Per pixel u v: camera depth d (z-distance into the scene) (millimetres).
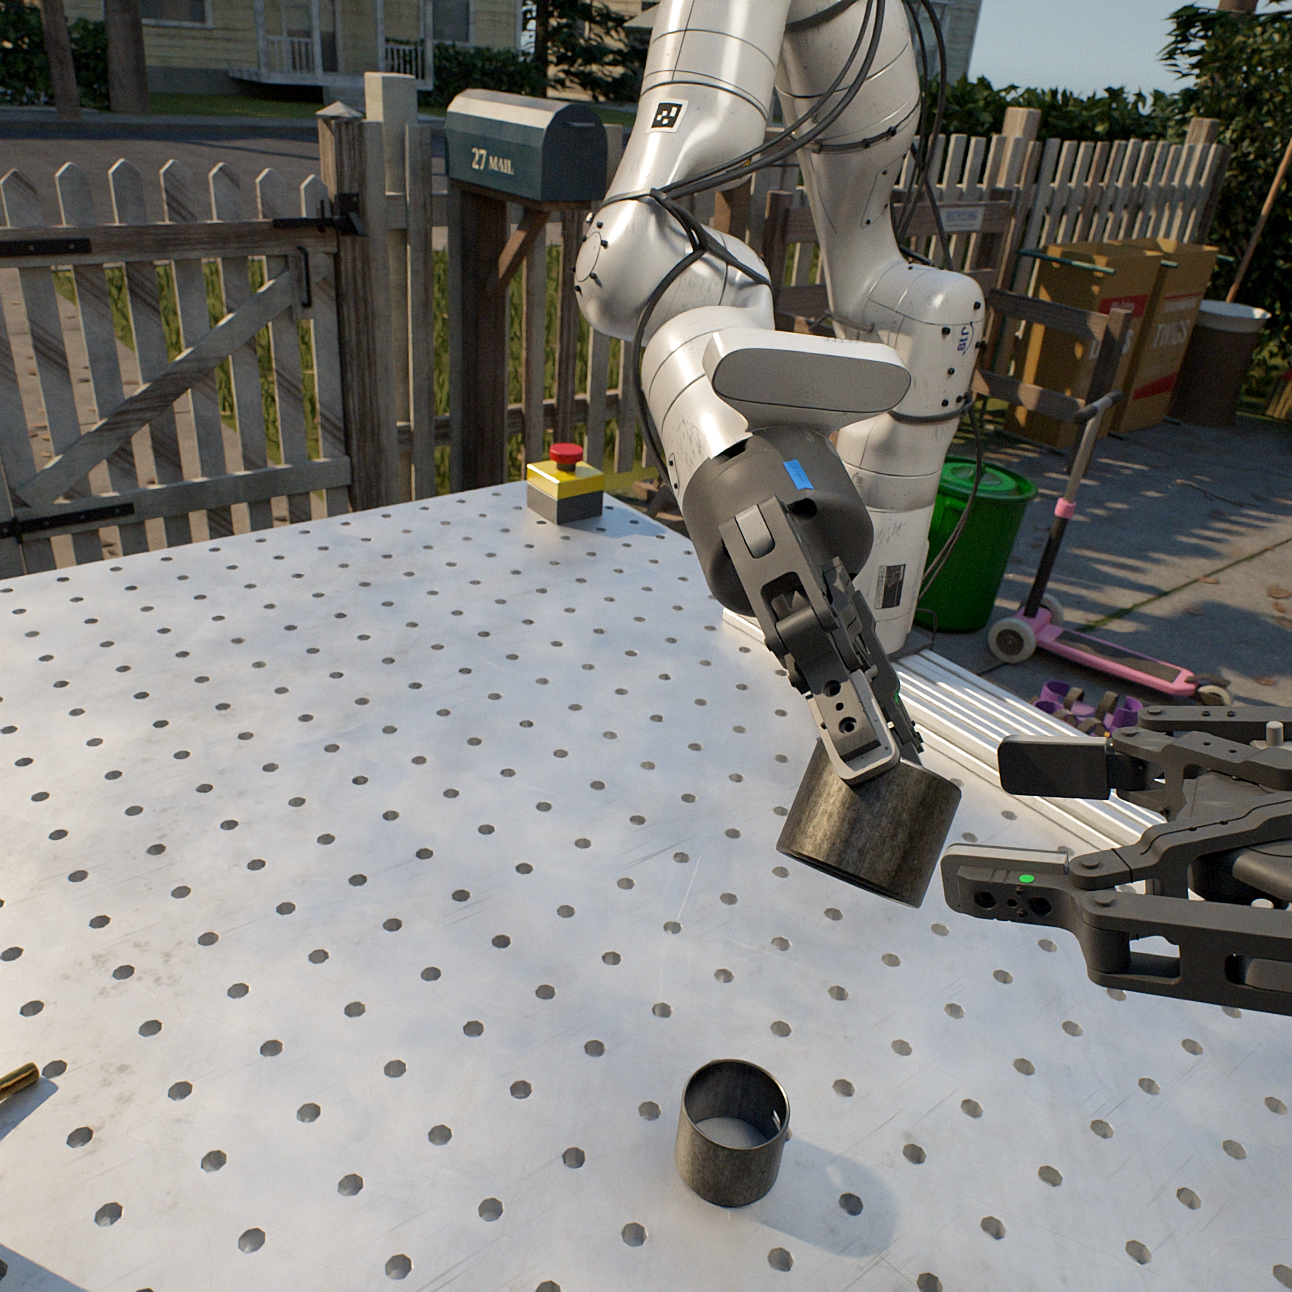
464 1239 521
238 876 729
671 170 550
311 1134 564
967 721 914
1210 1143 600
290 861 745
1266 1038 669
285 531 1219
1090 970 304
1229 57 5247
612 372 4896
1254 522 3904
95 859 733
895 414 869
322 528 1233
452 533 1248
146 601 1053
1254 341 4826
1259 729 374
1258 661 2948
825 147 737
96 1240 508
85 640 981
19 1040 602
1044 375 4433
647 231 547
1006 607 3129
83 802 784
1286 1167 590
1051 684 2573
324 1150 557
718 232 586
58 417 2529
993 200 4194
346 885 729
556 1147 568
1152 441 4698
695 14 555
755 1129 587
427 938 692
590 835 793
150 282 2528
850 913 741
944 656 2841
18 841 743
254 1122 568
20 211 2311
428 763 856
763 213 3616
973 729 911
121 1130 558
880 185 774
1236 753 347
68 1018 617
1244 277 5449
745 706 965
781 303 3643
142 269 2506
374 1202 534
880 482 908
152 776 816
